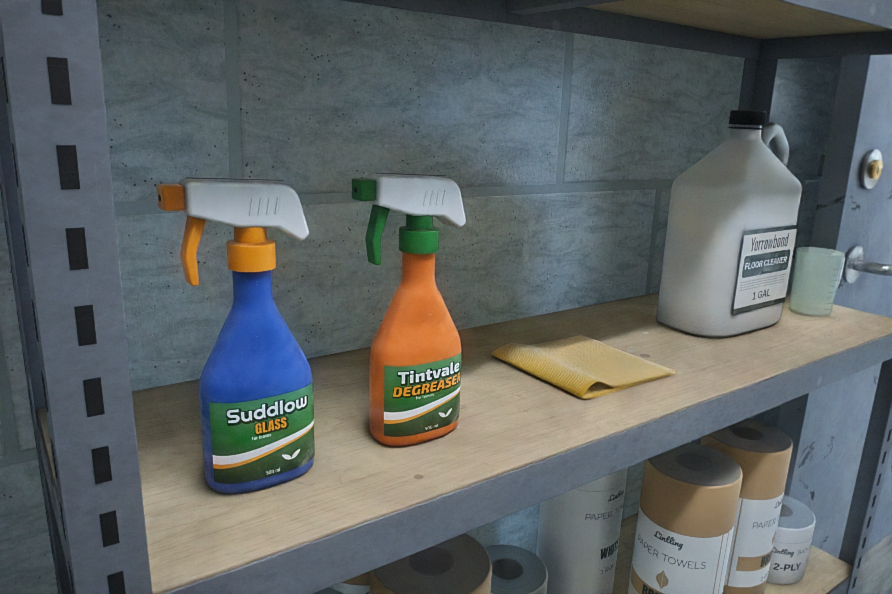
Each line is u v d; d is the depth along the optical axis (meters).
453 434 0.586
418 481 0.509
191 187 0.421
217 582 0.401
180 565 0.405
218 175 0.660
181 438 0.561
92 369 0.330
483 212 0.864
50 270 0.309
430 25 0.757
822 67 1.258
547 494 0.564
